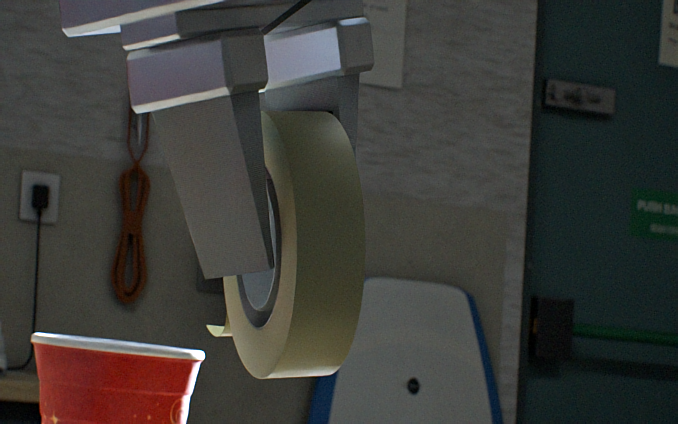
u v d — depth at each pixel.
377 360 3.954
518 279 4.145
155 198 3.836
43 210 3.739
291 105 0.477
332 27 0.468
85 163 3.783
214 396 3.872
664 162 4.411
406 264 4.043
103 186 3.796
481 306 4.108
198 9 0.412
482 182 4.118
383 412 3.942
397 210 4.039
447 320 4.030
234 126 0.419
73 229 3.770
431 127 4.076
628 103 4.379
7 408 3.162
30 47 3.748
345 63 0.468
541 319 4.208
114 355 0.743
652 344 4.278
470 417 4.018
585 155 4.331
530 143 4.199
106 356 0.743
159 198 3.839
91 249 3.783
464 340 4.040
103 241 3.792
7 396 3.131
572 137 4.320
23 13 3.745
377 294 3.975
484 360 4.057
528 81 4.168
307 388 3.949
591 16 4.348
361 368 3.938
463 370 4.029
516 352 4.138
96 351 0.742
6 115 3.726
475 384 4.036
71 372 0.748
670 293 4.407
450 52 4.098
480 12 4.128
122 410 0.747
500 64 4.143
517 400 4.169
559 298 4.228
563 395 4.292
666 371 4.397
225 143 0.422
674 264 4.413
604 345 4.336
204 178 0.428
